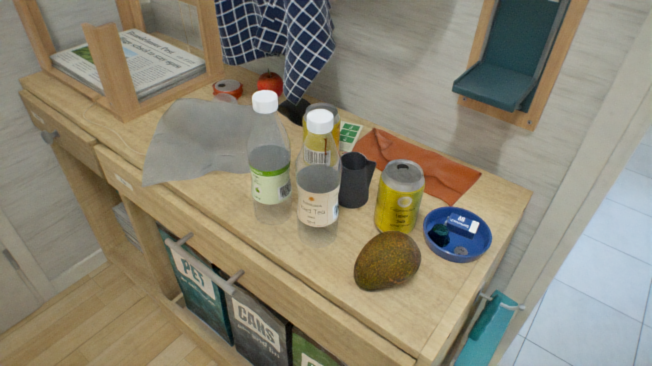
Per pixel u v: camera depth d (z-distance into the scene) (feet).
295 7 2.179
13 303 4.083
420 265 2.022
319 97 3.244
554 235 2.532
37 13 3.137
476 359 2.342
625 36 1.841
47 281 4.341
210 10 3.019
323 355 2.642
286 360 3.101
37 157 3.769
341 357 2.031
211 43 3.154
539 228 2.572
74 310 4.373
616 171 2.117
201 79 3.240
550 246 2.589
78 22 3.562
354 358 1.948
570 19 1.897
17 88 3.399
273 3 2.392
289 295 2.033
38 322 4.252
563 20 1.909
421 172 1.981
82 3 3.522
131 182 2.639
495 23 2.096
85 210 4.235
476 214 2.299
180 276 3.652
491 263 2.048
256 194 2.077
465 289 1.925
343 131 2.846
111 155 2.691
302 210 1.962
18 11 3.035
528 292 2.889
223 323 3.544
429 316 1.814
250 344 3.466
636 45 1.796
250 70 3.593
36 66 3.444
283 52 2.589
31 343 4.079
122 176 2.690
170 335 4.206
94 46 2.522
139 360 3.999
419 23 2.423
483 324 2.291
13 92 3.388
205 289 3.419
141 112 2.924
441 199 2.357
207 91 3.220
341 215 2.260
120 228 4.695
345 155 2.248
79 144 2.928
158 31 4.173
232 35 2.649
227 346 3.813
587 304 4.632
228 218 2.216
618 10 1.809
